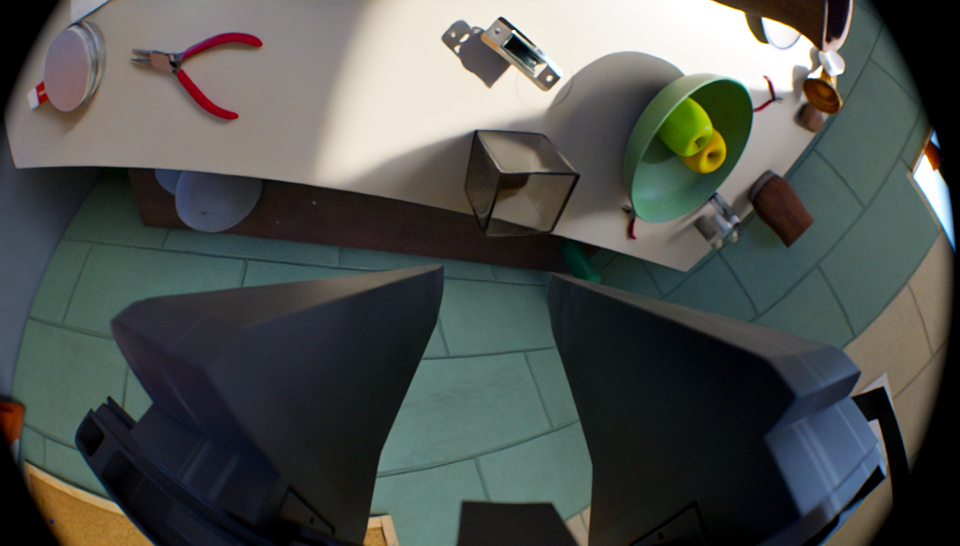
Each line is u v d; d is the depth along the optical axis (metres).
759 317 0.579
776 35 0.160
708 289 0.741
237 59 0.143
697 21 0.180
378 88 0.210
